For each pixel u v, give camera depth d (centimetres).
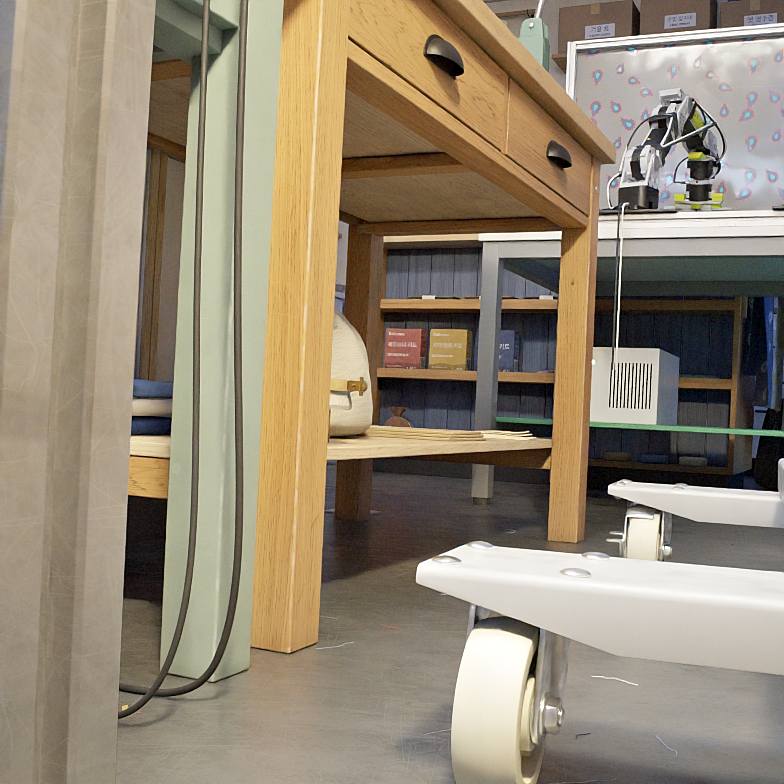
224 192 90.6
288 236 102.8
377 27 114.3
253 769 69.0
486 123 146.9
